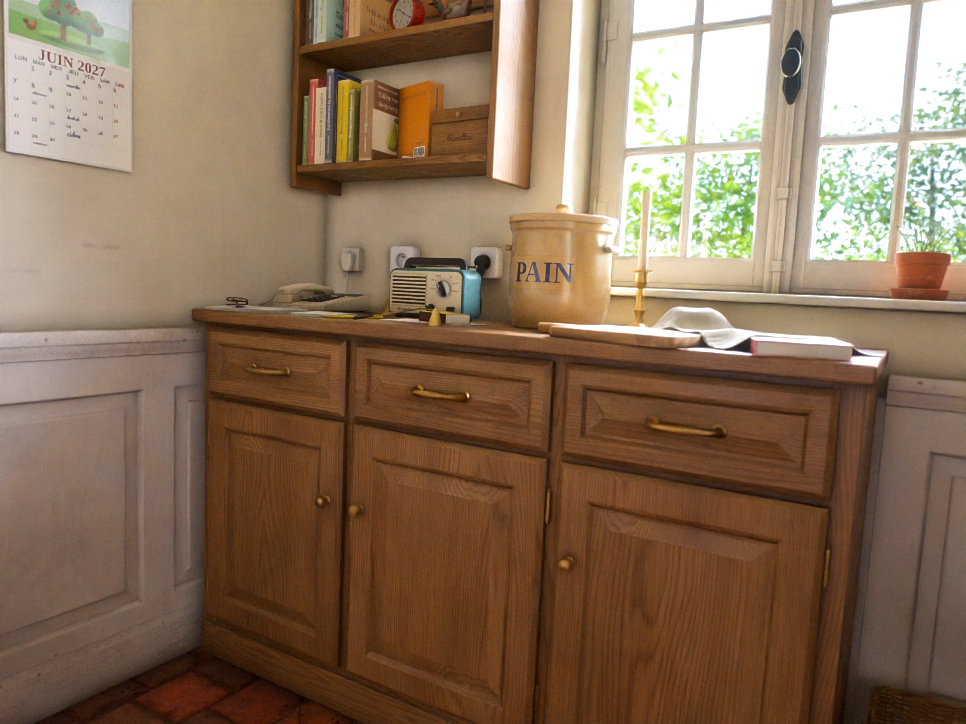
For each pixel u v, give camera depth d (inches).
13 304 57.77
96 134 61.94
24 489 59.07
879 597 57.88
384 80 81.33
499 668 55.26
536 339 50.95
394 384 58.49
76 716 62.50
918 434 55.80
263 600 68.36
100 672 65.94
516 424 53.14
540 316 60.65
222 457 69.93
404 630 59.54
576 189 73.78
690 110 70.14
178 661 72.30
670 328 53.51
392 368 58.85
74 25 59.57
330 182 83.75
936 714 53.94
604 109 74.43
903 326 56.63
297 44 77.73
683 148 70.70
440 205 78.45
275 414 65.86
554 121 70.93
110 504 65.70
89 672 65.01
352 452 62.28
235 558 69.94
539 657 53.93
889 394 56.32
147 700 65.38
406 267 73.55
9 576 58.65
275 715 64.14
